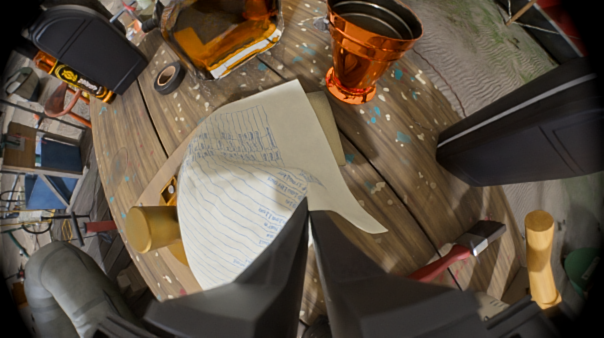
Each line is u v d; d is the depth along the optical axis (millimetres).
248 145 184
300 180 100
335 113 222
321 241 61
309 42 240
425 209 203
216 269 110
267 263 52
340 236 62
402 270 194
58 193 847
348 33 110
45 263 358
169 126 231
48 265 361
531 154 73
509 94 81
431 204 203
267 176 104
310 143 193
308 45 239
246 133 192
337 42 131
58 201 904
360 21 148
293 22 249
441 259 175
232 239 109
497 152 107
